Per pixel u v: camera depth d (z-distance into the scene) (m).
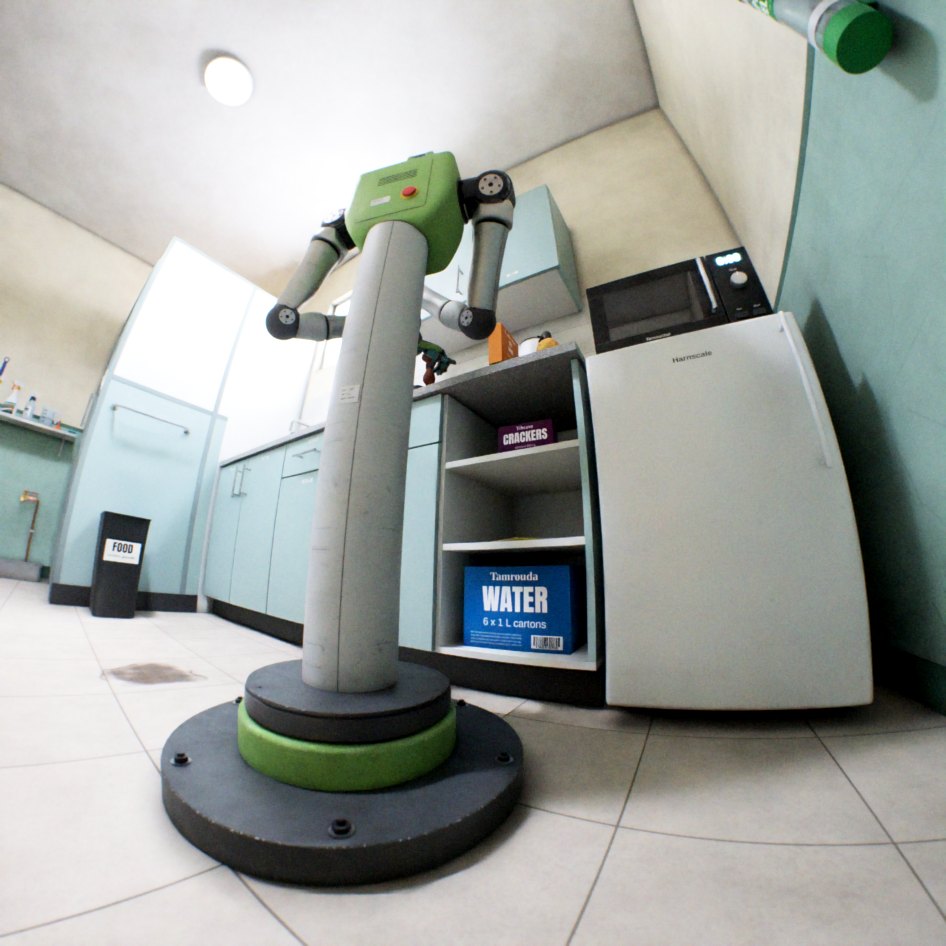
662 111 1.592
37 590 1.294
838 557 0.497
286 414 2.439
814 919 0.135
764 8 0.314
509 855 0.283
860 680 0.421
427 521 1.033
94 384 2.214
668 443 0.719
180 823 0.242
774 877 0.191
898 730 0.349
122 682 0.582
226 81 1.362
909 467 0.472
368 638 0.478
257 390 2.254
